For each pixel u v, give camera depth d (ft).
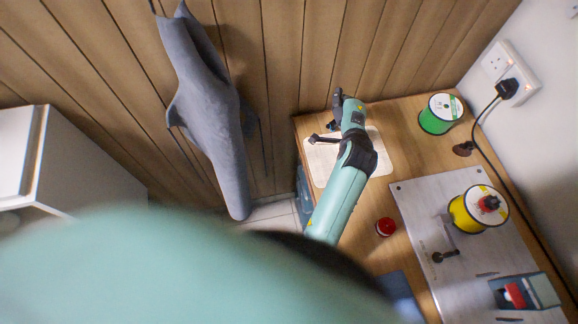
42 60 2.041
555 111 2.448
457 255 2.428
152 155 3.398
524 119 2.736
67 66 2.126
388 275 2.558
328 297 0.274
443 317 2.410
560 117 2.417
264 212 5.654
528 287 2.108
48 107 2.370
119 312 0.255
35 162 2.160
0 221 2.958
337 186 2.019
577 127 2.306
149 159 3.459
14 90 2.207
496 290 2.309
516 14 2.619
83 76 2.232
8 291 0.260
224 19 2.072
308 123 3.241
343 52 2.614
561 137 2.440
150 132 3.013
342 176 2.018
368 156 2.024
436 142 3.167
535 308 2.085
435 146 3.145
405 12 2.372
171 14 1.954
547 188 2.644
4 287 0.262
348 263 0.531
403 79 3.170
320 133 3.189
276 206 5.710
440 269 2.570
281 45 2.390
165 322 0.252
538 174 2.704
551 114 2.484
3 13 1.723
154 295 0.261
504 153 3.028
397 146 3.137
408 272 2.592
